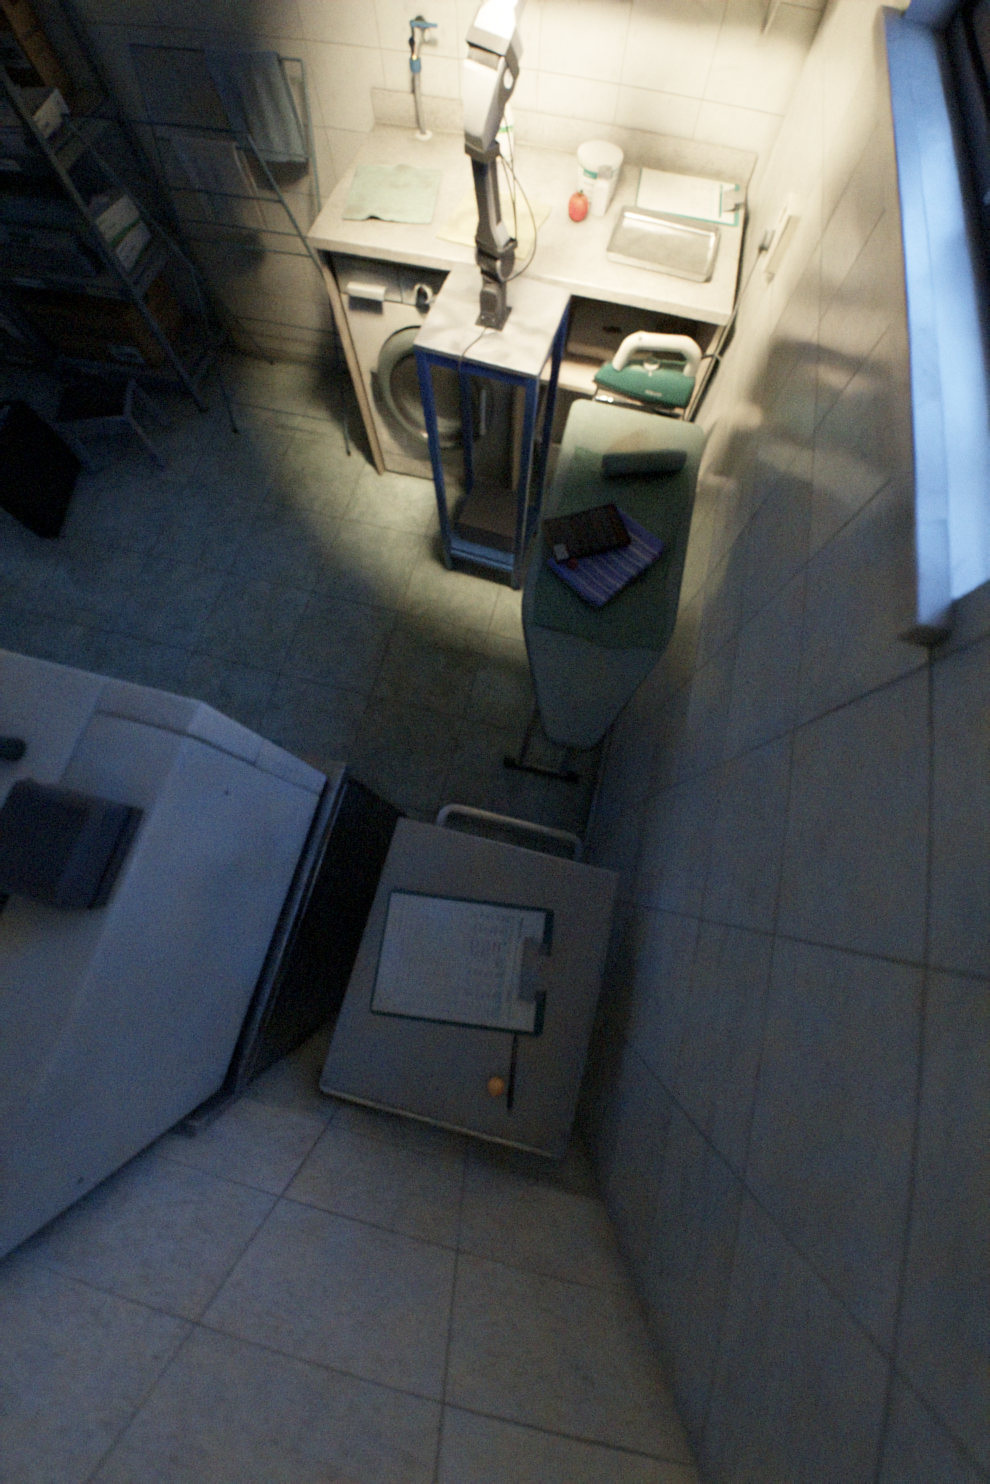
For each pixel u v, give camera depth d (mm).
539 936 869
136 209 1726
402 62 1323
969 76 564
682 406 1195
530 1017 833
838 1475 266
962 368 439
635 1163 684
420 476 2154
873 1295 287
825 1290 322
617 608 1036
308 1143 718
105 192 1678
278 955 814
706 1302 444
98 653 1938
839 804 454
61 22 1371
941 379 435
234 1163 632
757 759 639
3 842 399
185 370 2160
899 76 587
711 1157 507
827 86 926
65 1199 452
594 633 1020
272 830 715
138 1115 544
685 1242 508
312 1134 742
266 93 1384
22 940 431
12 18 1302
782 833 538
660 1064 693
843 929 408
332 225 1308
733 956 575
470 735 1857
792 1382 323
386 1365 420
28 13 1334
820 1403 296
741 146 1315
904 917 349
